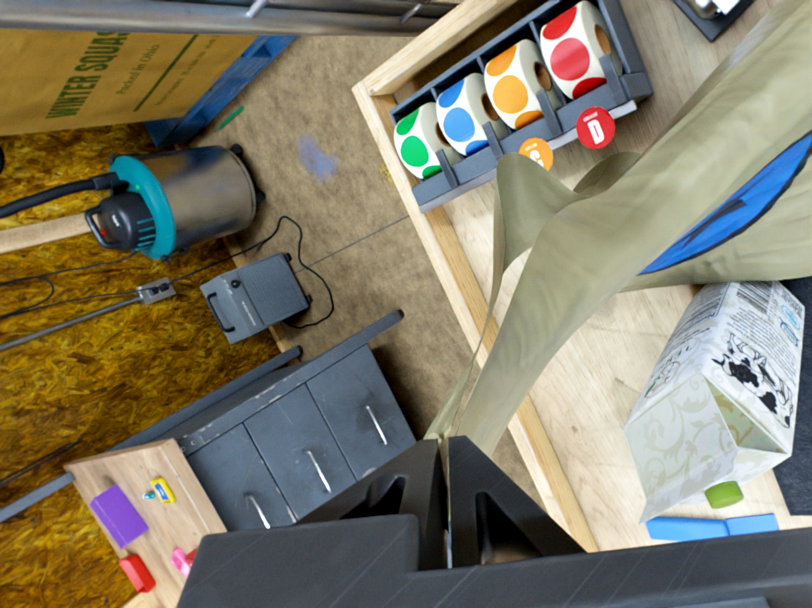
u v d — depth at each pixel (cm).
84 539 169.6
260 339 230.7
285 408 151.4
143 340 195.9
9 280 171.0
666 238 21.0
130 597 174.9
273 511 141.7
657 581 6.9
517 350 15.6
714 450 28.6
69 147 192.7
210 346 213.8
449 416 14.5
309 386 158.8
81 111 159.6
